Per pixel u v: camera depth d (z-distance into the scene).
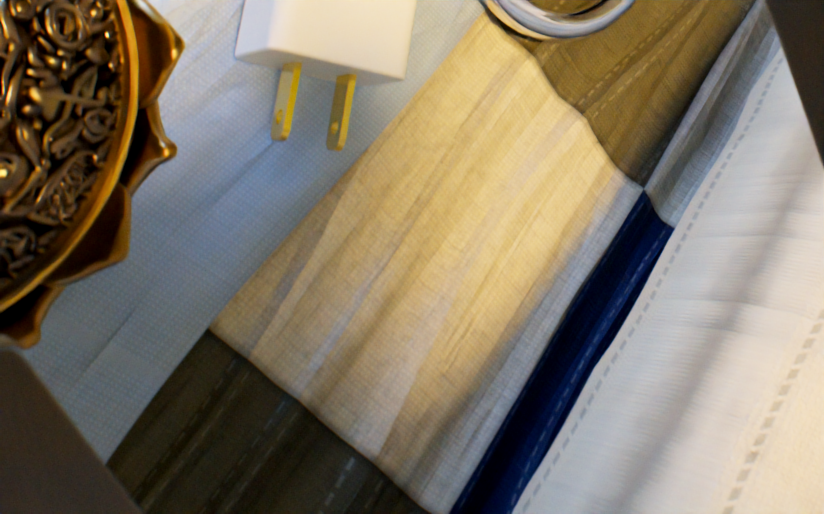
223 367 0.189
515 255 0.244
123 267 0.176
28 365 0.052
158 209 0.183
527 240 0.248
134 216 0.179
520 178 0.248
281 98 0.193
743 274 0.191
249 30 0.192
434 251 0.229
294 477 0.195
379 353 0.214
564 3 0.269
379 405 0.210
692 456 0.158
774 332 0.174
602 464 0.166
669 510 0.150
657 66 0.291
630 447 0.166
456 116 0.240
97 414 0.168
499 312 0.238
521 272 0.245
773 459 0.155
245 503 0.186
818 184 0.204
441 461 0.220
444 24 0.237
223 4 0.200
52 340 0.165
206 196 0.190
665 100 0.293
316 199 0.206
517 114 0.253
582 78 0.271
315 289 0.206
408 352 0.218
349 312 0.210
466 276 0.231
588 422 0.180
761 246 0.195
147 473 0.175
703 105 0.300
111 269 0.174
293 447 0.196
